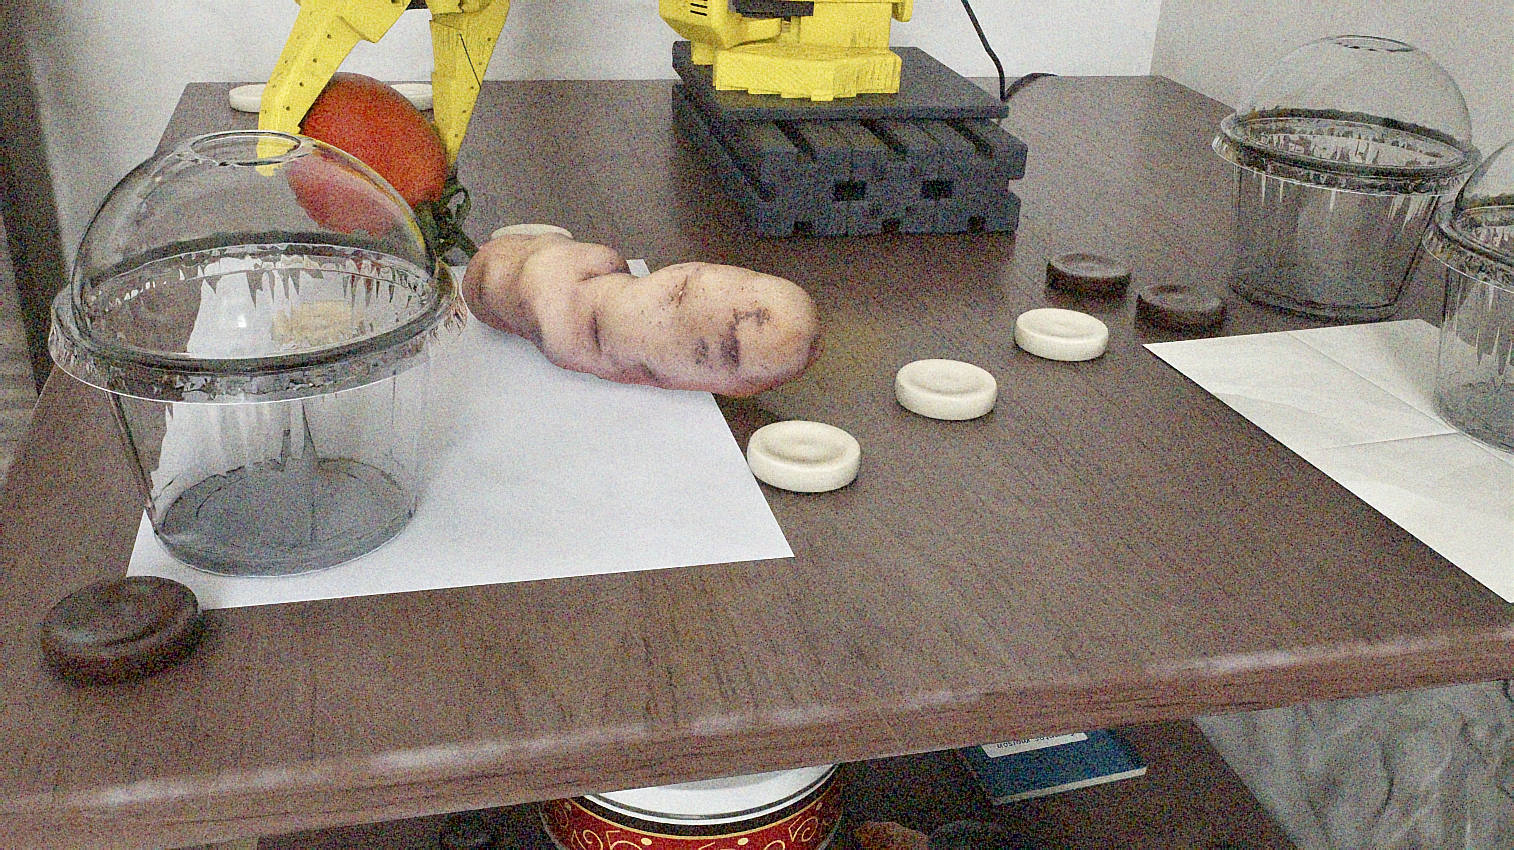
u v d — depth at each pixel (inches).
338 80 21.35
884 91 26.56
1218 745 39.28
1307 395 19.34
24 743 11.76
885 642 13.64
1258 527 16.03
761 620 13.88
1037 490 16.58
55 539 14.62
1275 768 36.70
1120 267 22.87
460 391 18.24
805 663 13.27
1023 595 14.51
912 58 29.57
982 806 35.16
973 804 35.21
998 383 19.30
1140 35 39.92
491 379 18.62
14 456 16.20
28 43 33.25
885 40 26.90
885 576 14.72
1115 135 32.00
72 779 11.40
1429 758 31.02
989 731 13.25
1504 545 15.86
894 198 24.46
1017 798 35.33
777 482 16.22
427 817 33.90
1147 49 40.16
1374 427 18.51
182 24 33.86
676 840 30.98
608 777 12.40
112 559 14.33
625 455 16.86
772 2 26.50
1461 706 29.95
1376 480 17.14
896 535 15.49
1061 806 35.30
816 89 25.66
